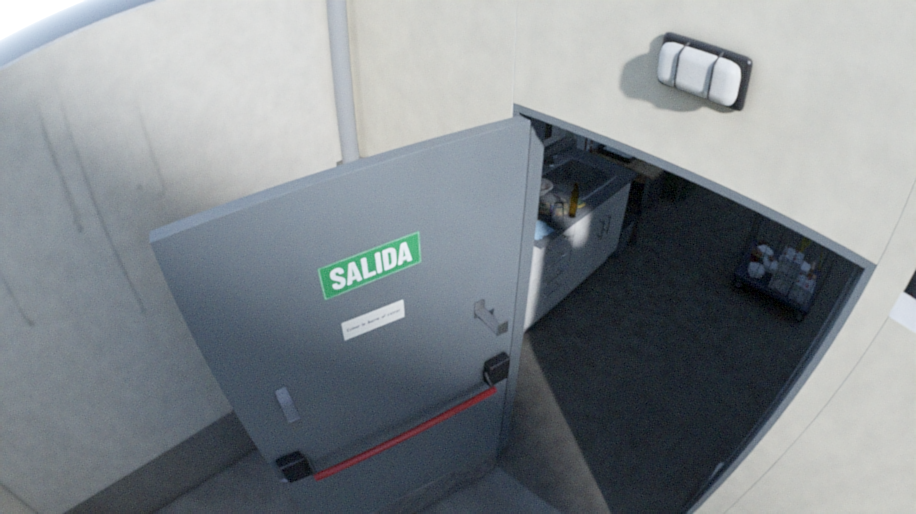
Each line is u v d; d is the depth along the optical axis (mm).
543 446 2722
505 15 1277
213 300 1069
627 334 3447
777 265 3434
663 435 2728
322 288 1251
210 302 1066
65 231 1368
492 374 1887
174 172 1666
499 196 1458
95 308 1572
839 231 853
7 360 1256
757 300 3685
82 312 1525
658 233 4470
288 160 2065
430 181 1280
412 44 1598
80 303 1507
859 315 870
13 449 1318
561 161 3671
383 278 1359
